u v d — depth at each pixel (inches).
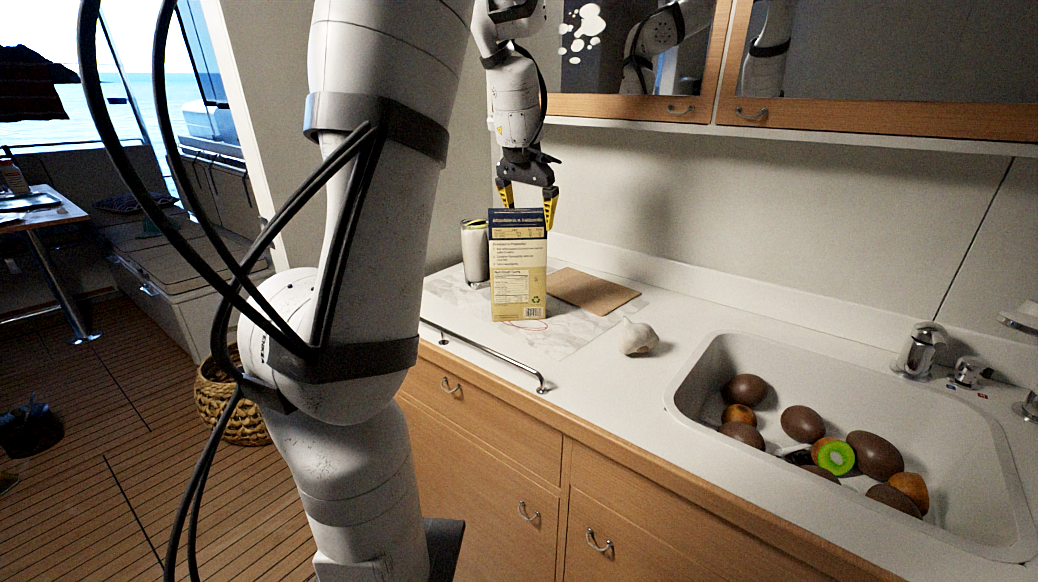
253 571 48.62
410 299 11.43
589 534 27.29
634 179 36.36
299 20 27.07
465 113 39.85
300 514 55.08
